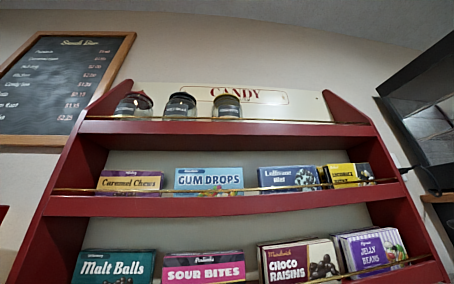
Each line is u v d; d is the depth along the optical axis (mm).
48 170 353
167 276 222
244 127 338
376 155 377
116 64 525
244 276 233
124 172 320
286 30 838
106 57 554
